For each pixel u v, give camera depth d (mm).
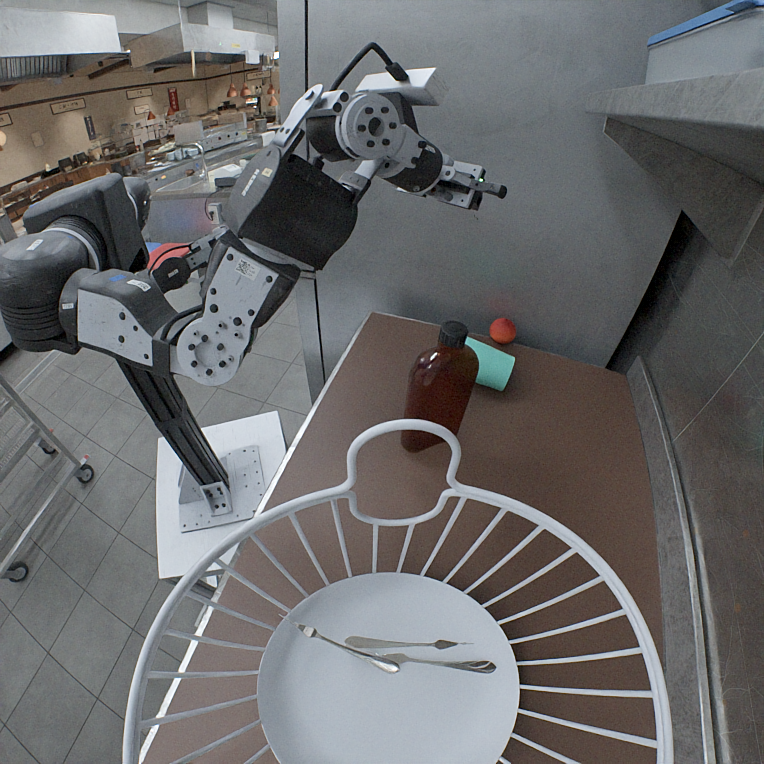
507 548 413
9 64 1212
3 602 751
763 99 75
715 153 217
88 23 1220
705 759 158
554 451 525
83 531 1059
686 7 231
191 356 260
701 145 209
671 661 266
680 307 504
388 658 305
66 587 876
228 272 236
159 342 248
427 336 712
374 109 201
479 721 252
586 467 503
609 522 432
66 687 631
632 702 247
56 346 244
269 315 275
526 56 369
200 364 265
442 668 300
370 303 817
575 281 623
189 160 2999
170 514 761
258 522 186
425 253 688
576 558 396
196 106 7862
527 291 676
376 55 428
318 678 286
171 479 833
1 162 3592
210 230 1919
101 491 1208
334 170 608
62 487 1048
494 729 237
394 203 629
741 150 138
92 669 701
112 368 1758
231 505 787
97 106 4985
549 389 624
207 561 166
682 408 458
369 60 437
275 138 212
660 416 507
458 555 407
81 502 1148
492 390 615
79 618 811
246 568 376
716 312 394
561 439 542
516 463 508
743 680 177
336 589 347
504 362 573
